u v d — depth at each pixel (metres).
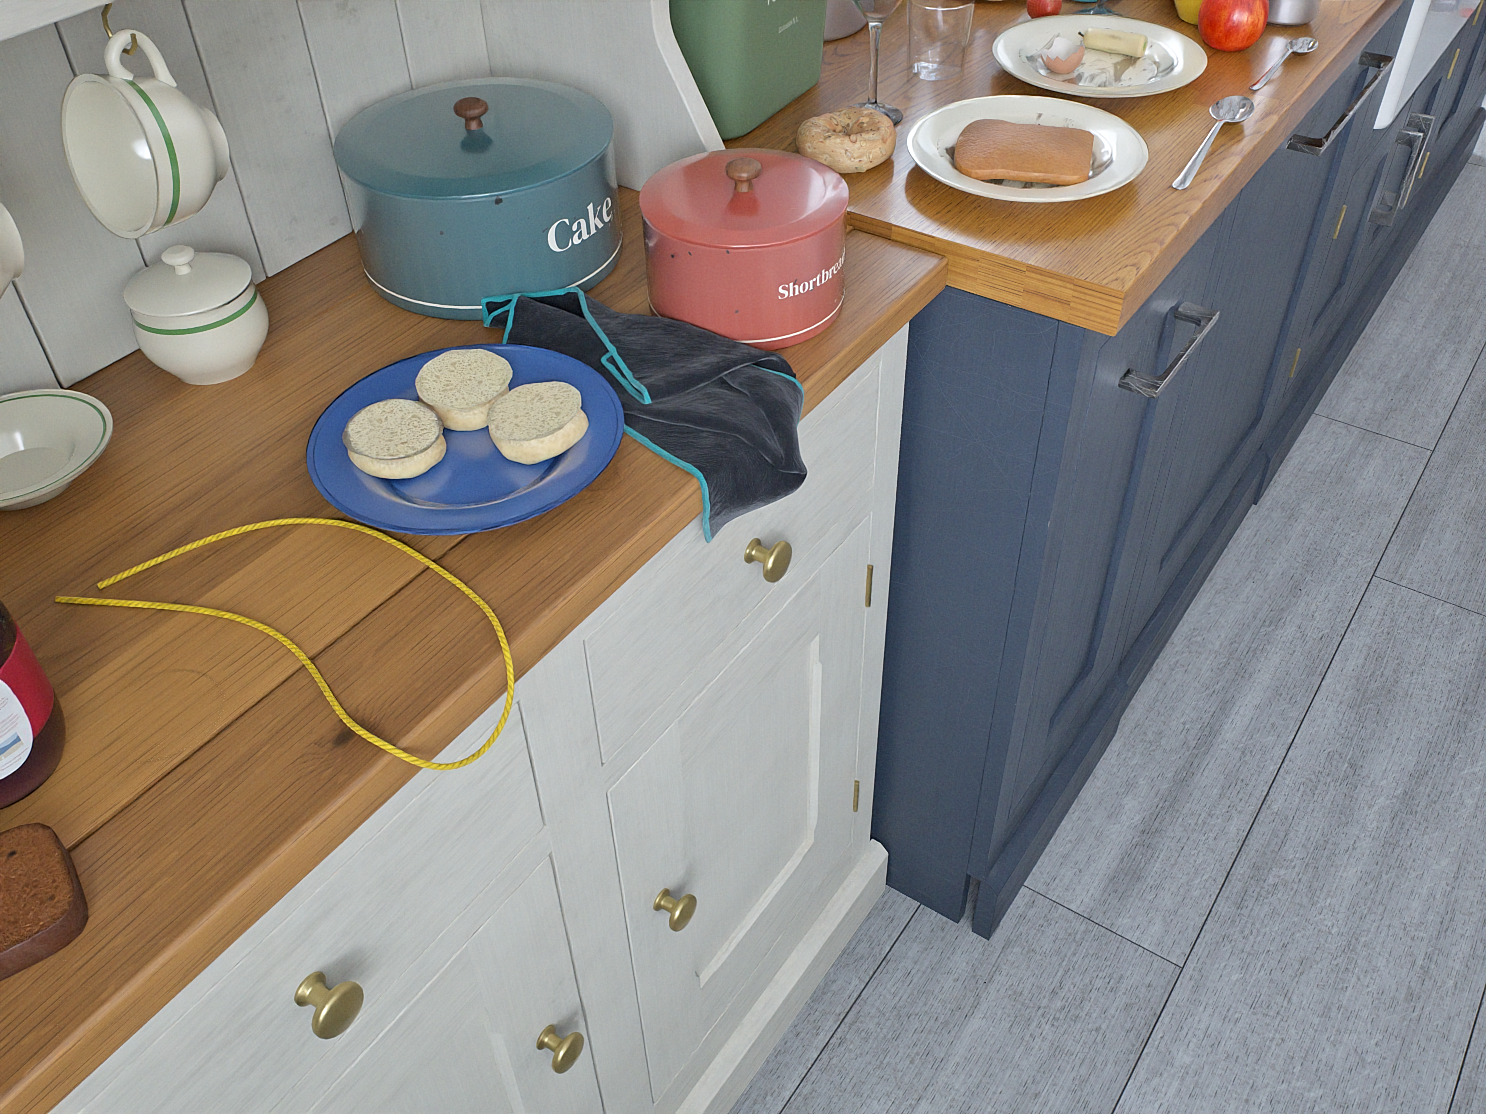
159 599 0.760
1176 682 1.896
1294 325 1.914
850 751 1.382
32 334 0.886
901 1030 1.506
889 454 1.155
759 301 0.909
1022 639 1.249
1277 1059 1.470
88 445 0.832
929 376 1.128
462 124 0.985
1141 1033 1.497
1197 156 1.119
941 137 1.137
